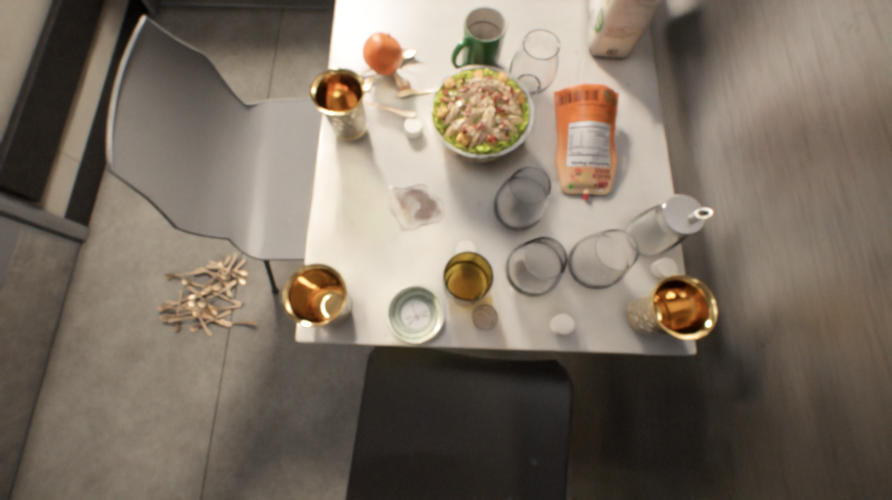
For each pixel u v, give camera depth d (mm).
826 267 461
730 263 611
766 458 535
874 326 409
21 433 1266
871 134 417
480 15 723
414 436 871
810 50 489
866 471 412
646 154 737
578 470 1202
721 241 631
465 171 727
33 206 1267
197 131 901
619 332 649
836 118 455
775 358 525
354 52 798
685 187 727
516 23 817
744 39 596
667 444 757
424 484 850
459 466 862
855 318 427
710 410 644
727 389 609
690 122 718
